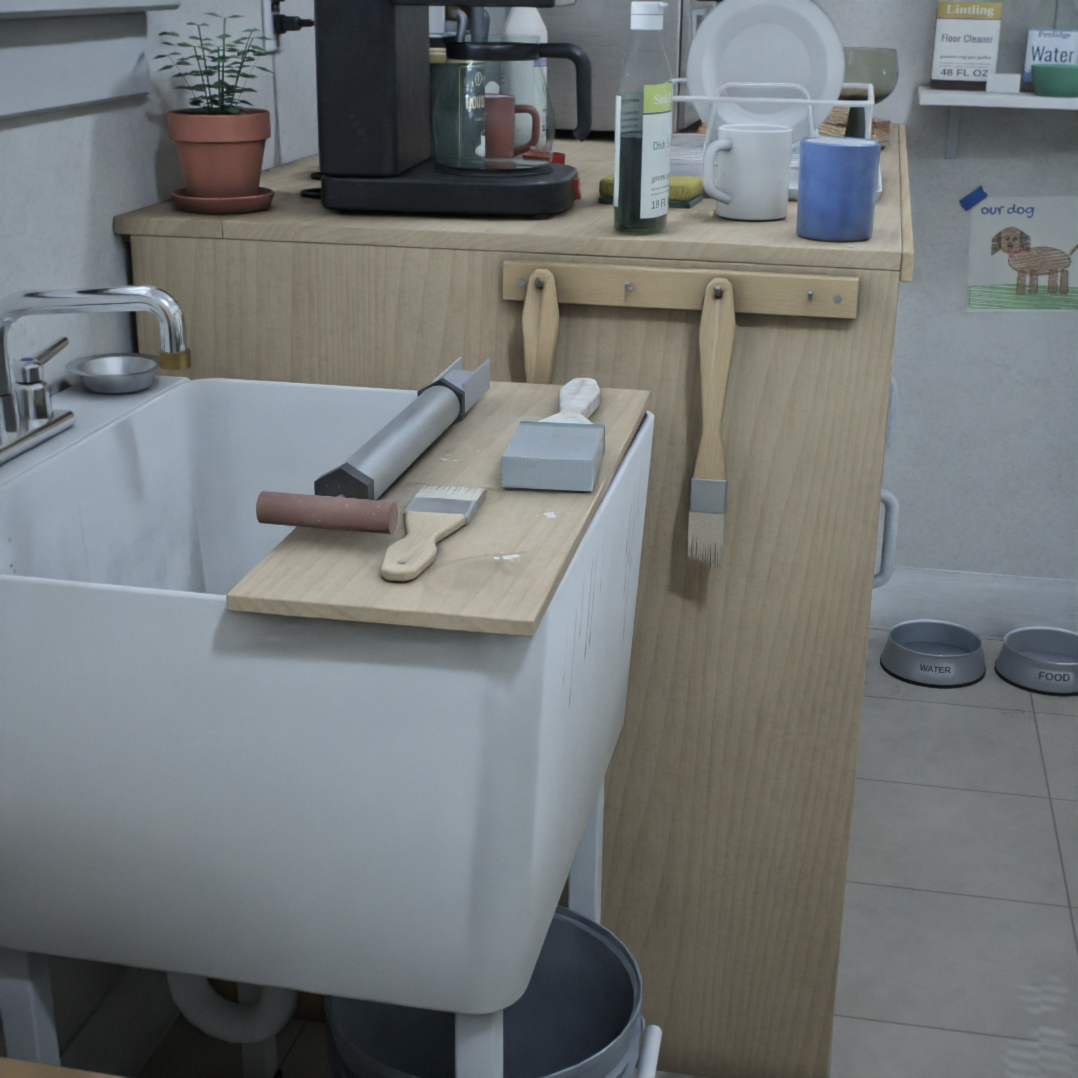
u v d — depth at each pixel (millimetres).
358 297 1678
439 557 1125
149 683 1119
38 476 1355
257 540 1695
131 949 1220
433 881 1135
